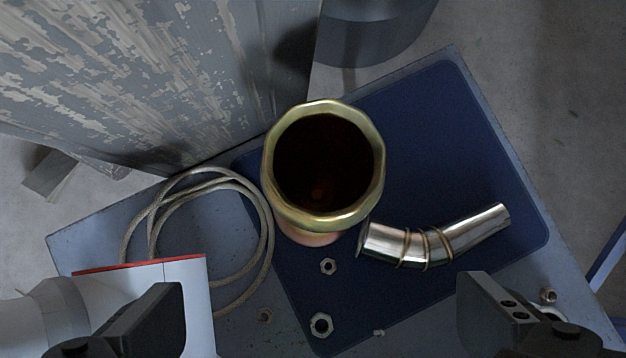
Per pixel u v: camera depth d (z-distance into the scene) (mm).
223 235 566
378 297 553
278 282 559
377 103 589
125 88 265
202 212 570
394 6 1021
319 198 454
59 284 326
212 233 566
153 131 368
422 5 1073
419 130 584
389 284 556
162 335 114
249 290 549
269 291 557
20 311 305
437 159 579
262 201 561
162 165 499
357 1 987
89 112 273
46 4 164
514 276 563
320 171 418
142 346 102
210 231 567
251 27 266
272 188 269
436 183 575
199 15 224
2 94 208
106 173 1206
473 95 592
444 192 573
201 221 568
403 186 574
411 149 581
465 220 528
